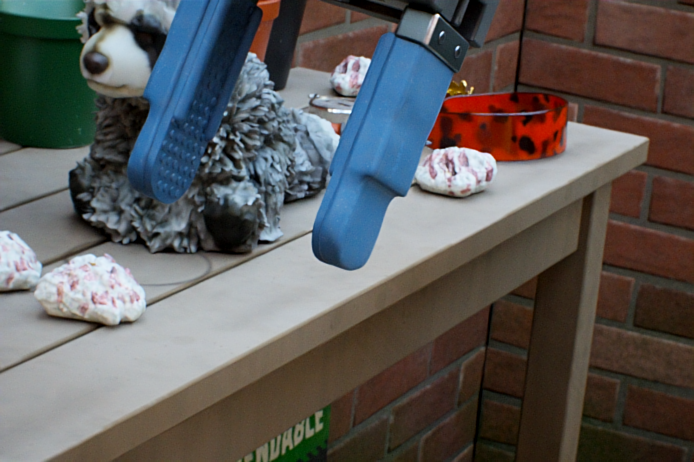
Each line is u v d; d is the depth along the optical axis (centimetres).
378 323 134.3
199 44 64.8
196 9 65.0
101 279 113.0
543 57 268.6
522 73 270.5
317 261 129.1
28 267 117.6
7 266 116.2
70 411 100.4
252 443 120.6
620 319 271.7
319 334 119.5
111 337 111.6
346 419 242.6
